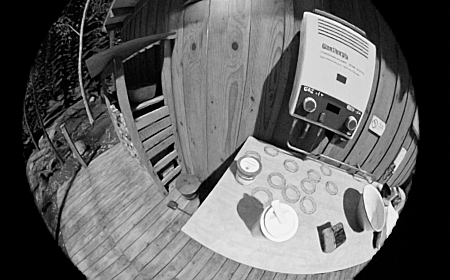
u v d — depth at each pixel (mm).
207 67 616
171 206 1035
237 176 391
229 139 785
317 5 152
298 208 287
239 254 181
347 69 171
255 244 205
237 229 252
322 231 171
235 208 315
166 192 1135
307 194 329
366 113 231
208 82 663
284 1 229
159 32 644
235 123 701
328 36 160
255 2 297
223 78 602
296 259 127
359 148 303
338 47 157
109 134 1939
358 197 208
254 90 547
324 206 260
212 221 274
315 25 166
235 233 241
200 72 657
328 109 271
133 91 663
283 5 247
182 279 340
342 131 260
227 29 445
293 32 307
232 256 177
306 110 306
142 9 571
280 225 155
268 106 547
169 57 693
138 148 713
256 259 161
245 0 308
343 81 199
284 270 106
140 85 942
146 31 694
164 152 1071
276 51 398
